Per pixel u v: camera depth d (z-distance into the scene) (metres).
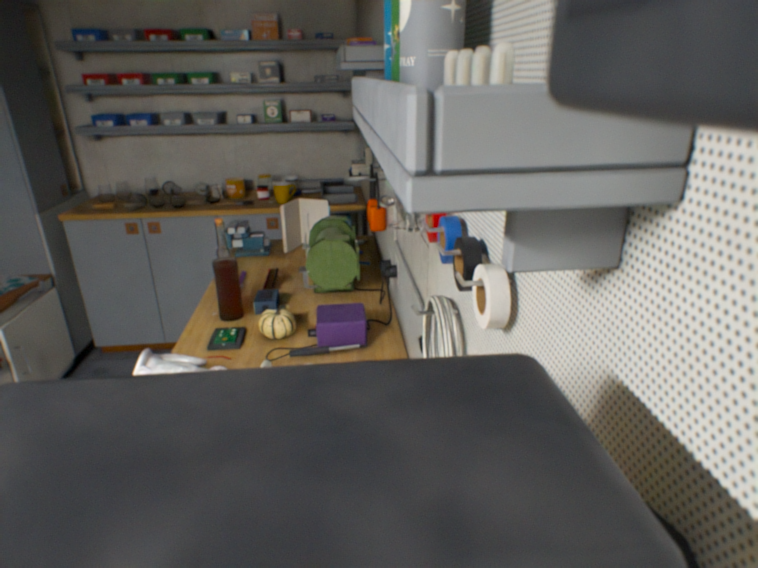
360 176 2.121
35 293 2.654
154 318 3.094
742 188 0.222
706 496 0.253
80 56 2.954
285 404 0.246
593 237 0.306
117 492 0.197
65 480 0.203
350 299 1.757
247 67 3.080
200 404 0.248
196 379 0.268
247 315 1.655
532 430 0.226
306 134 3.254
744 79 0.056
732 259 0.229
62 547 0.175
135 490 0.197
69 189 3.196
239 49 2.938
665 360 0.279
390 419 0.234
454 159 0.240
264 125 3.034
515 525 0.179
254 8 2.966
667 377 0.278
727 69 0.059
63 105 3.066
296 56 3.079
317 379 0.266
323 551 0.171
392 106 0.285
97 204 2.906
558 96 0.103
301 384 0.262
